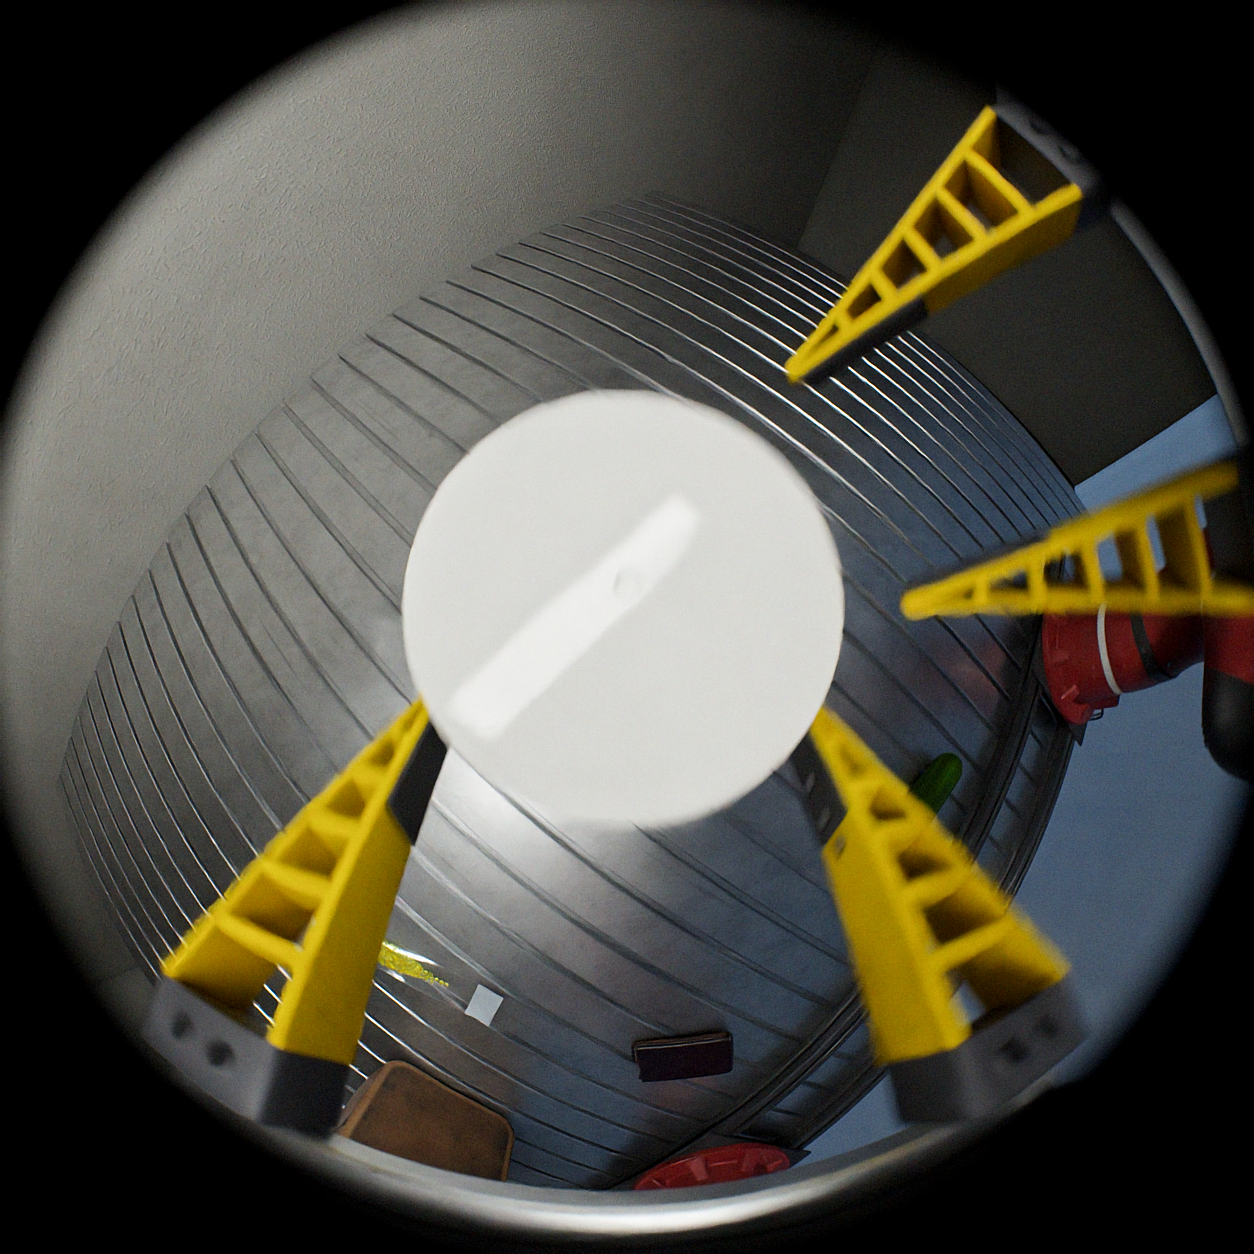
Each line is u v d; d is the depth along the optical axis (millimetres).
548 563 76
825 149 1171
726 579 77
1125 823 688
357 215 386
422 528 76
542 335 486
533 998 298
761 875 345
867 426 488
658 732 71
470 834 349
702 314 519
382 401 446
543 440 80
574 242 562
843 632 418
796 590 77
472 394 453
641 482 79
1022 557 54
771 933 329
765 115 749
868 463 471
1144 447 1135
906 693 408
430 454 429
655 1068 268
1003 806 371
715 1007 305
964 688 405
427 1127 176
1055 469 540
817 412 484
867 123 960
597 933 332
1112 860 660
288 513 401
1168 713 688
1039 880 941
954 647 417
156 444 349
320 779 335
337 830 53
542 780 69
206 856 289
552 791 69
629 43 321
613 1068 277
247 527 393
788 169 1165
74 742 276
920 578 80
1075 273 851
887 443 485
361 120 237
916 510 462
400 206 431
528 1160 218
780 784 380
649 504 78
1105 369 1098
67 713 309
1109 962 410
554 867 337
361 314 556
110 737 297
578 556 76
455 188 476
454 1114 211
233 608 368
